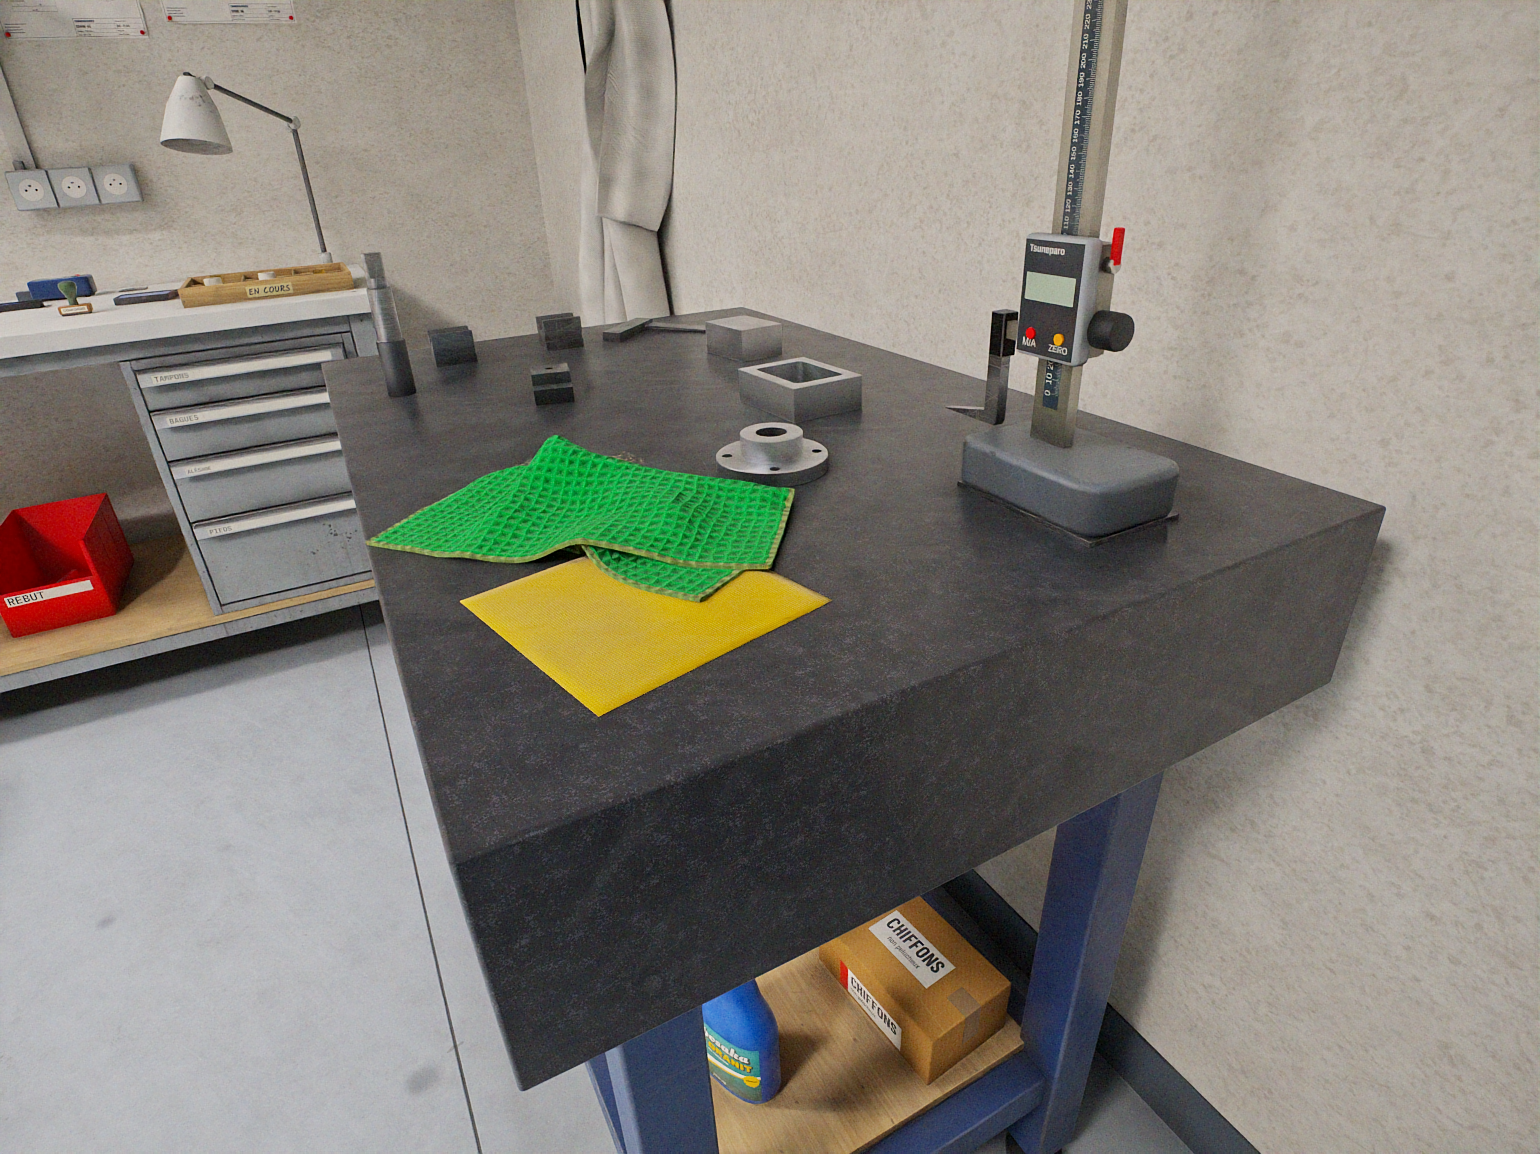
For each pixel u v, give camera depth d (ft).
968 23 2.953
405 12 7.180
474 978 4.203
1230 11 2.156
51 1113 3.594
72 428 7.175
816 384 2.542
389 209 7.720
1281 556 1.714
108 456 7.387
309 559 6.507
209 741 6.001
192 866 4.917
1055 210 1.735
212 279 5.774
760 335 3.294
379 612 7.655
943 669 1.349
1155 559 1.671
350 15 7.001
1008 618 1.484
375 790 5.490
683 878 1.221
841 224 3.949
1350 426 2.164
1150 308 2.606
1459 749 2.114
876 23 3.377
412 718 1.277
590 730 1.235
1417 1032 2.390
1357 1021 2.560
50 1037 3.926
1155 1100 3.478
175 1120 3.571
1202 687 1.765
